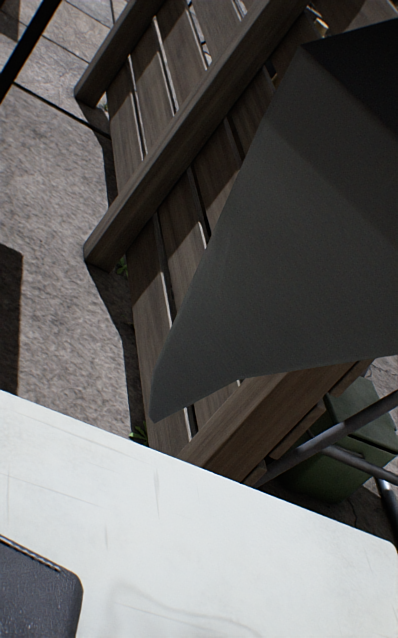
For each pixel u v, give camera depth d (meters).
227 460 1.310
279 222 0.070
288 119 0.062
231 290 0.084
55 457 0.397
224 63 1.851
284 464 1.585
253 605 0.407
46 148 2.400
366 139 0.058
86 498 0.391
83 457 0.409
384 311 0.065
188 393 0.112
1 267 1.879
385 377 2.680
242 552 0.429
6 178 2.155
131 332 2.005
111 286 2.095
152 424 1.658
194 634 0.372
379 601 0.468
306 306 0.074
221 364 0.097
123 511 0.399
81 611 0.345
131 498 0.408
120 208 2.029
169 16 2.532
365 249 0.063
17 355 1.702
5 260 1.904
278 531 0.458
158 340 1.775
